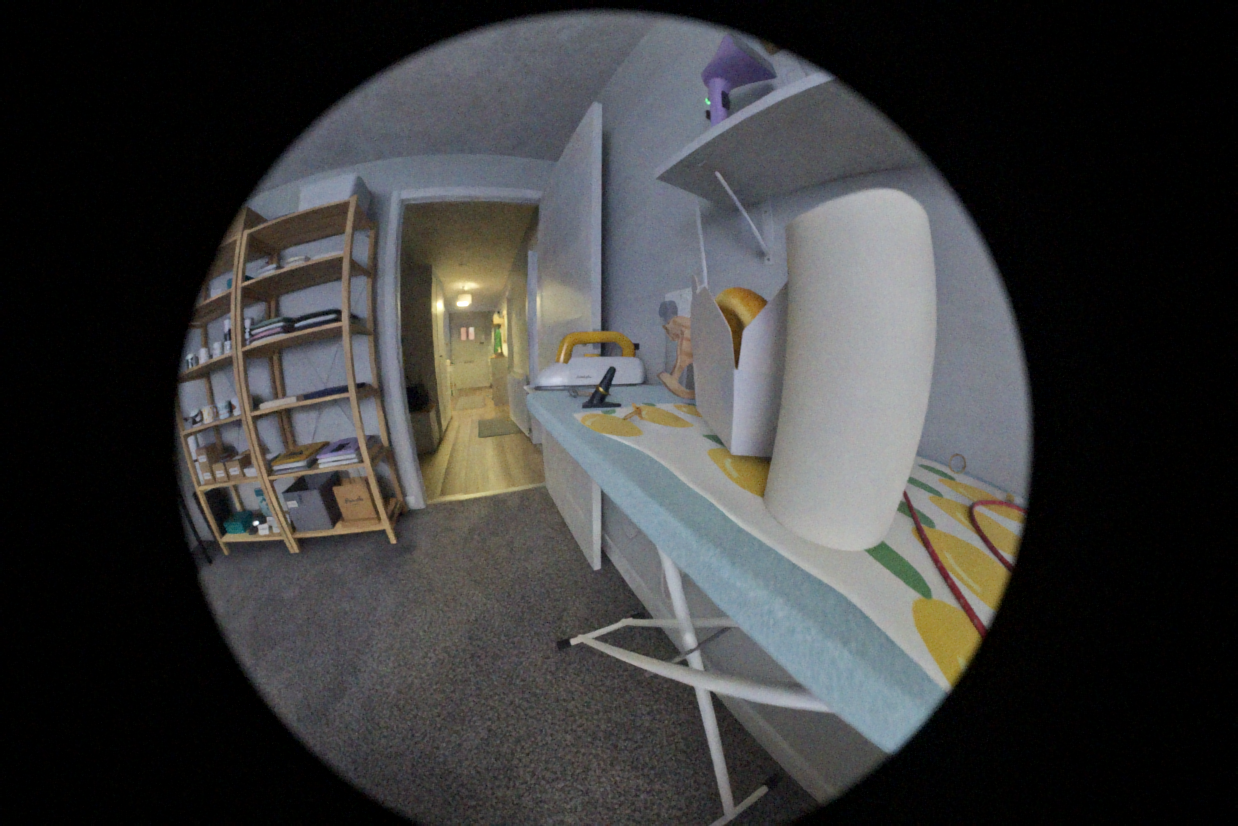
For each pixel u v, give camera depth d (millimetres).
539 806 294
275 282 673
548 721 546
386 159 855
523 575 1151
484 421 3837
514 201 1342
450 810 224
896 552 81
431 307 2568
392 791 211
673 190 555
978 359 132
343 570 963
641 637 853
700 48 248
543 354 1543
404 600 903
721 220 460
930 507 105
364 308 1152
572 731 520
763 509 131
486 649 767
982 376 131
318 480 1201
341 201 656
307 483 1165
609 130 732
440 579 1063
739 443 190
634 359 672
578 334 621
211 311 467
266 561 797
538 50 407
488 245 2702
